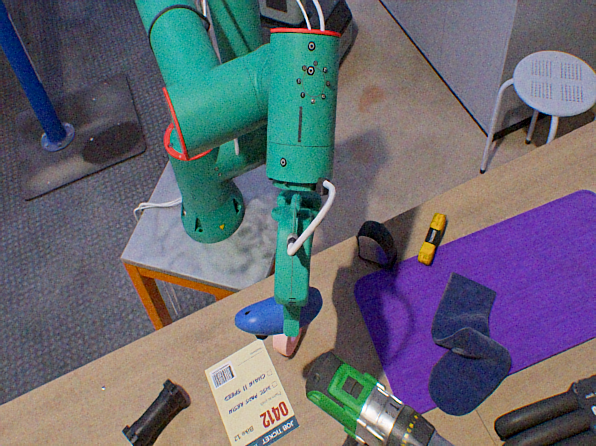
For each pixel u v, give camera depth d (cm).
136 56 306.5
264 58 65.7
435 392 85.0
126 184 255.7
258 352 92.5
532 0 203.4
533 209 102.4
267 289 98.9
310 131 59.5
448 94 268.6
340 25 271.4
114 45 313.8
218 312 97.3
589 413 73.6
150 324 215.0
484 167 237.5
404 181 242.1
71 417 89.4
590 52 237.7
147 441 83.9
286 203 67.8
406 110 265.3
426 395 85.6
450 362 87.4
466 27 236.3
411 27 282.2
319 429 84.8
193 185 113.4
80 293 225.6
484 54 229.9
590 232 98.6
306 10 264.7
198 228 123.1
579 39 229.1
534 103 196.0
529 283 94.3
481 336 84.2
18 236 244.9
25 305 225.0
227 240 123.9
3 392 205.2
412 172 244.4
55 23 330.6
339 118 266.6
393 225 103.9
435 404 84.7
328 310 95.6
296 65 58.2
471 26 232.6
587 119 251.8
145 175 257.7
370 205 236.8
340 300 96.4
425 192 237.8
